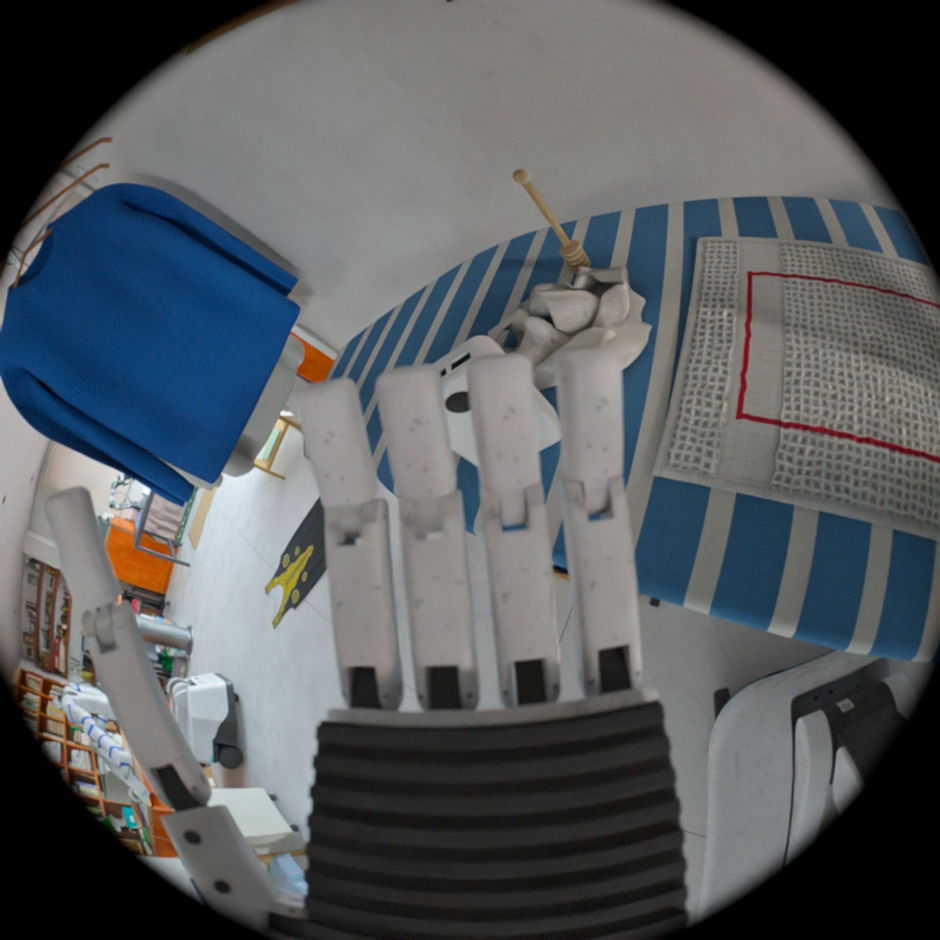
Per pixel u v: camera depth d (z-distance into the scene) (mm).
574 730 60
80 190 419
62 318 373
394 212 509
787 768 320
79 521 56
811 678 374
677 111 214
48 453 2827
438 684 82
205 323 611
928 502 89
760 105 153
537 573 84
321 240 621
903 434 108
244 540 2636
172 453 594
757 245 199
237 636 2226
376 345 471
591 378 76
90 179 397
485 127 321
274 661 1847
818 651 584
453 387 197
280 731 1607
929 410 95
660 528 192
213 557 3016
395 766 59
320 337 1087
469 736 63
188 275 564
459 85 268
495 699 1070
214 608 2648
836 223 155
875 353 127
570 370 76
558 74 225
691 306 223
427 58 236
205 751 1535
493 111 296
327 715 74
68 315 381
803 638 125
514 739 61
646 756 53
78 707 969
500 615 83
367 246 611
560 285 289
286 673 1742
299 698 1609
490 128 321
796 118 139
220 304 628
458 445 240
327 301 856
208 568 3027
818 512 138
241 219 587
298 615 1847
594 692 77
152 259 493
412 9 169
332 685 1507
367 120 337
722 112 188
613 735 59
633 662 77
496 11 163
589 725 61
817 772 227
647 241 270
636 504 206
